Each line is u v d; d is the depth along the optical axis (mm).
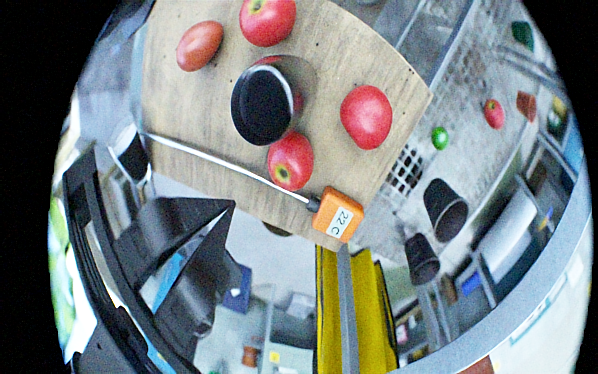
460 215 341
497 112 165
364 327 523
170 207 56
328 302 531
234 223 1299
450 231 372
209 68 145
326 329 474
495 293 1207
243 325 1859
